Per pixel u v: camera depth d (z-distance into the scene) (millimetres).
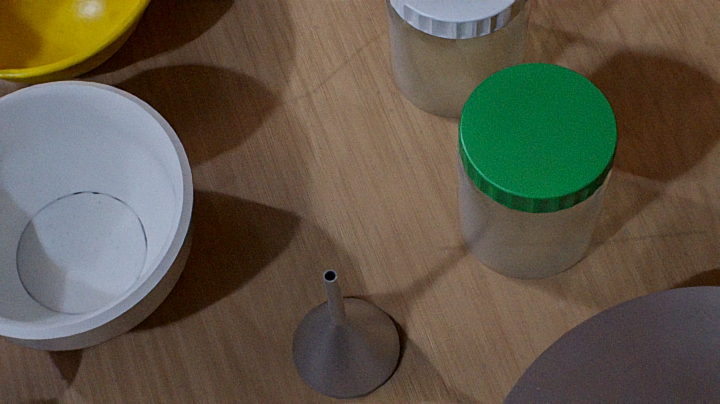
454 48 686
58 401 614
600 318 550
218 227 649
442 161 658
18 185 630
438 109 671
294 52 690
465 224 642
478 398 604
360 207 649
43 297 618
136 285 557
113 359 622
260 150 666
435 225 643
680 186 645
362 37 692
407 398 606
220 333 625
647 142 656
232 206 653
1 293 606
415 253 637
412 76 680
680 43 681
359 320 587
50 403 614
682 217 638
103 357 622
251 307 630
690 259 628
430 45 687
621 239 635
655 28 685
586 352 544
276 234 646
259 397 610
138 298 555
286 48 691
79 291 619
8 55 690
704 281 623
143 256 625
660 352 542
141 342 625
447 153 660
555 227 639
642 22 687
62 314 613
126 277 621
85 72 662
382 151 662
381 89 677
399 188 653
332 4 702
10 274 620
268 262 639
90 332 555
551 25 689
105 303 616
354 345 586
